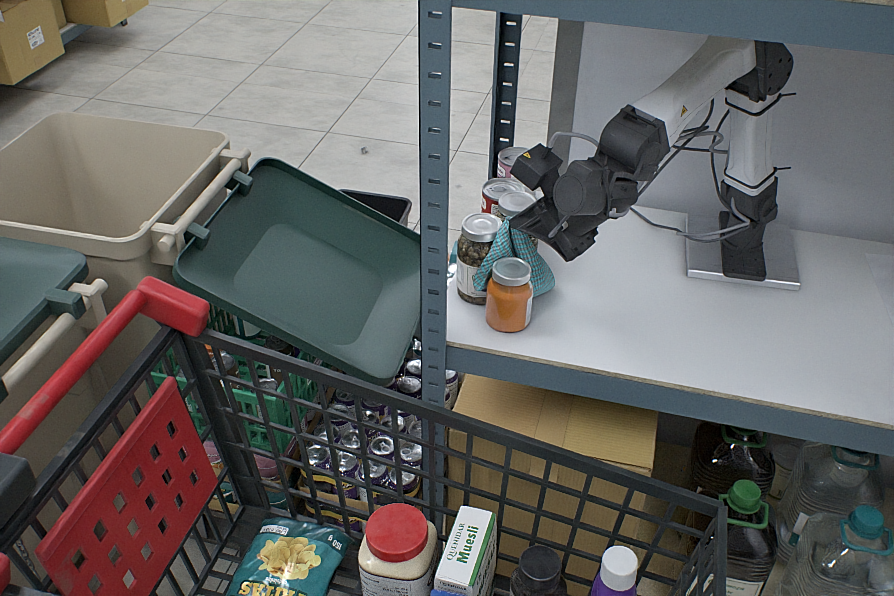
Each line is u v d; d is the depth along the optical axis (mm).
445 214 1194
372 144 3774
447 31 1033
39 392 1161
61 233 1739
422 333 1341
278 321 1853
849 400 1253
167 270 1901
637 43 1513
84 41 4642
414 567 1336
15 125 3872
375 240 2130
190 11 5014
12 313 1506
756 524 1465
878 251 1553
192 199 1928
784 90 1494
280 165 2116
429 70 1069
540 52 4601
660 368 1302
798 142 1543
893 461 1922
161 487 1339
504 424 1489
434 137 1125
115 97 4109
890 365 1313
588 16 983
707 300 1434
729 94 1295
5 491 1033
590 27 1518
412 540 1335
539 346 1338
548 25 4910
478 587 1278
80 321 1646
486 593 1363
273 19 4930
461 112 4029
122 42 4638
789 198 1612
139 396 2089
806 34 932
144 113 3981
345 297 2001
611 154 1173
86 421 1210
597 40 1529
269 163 2107
